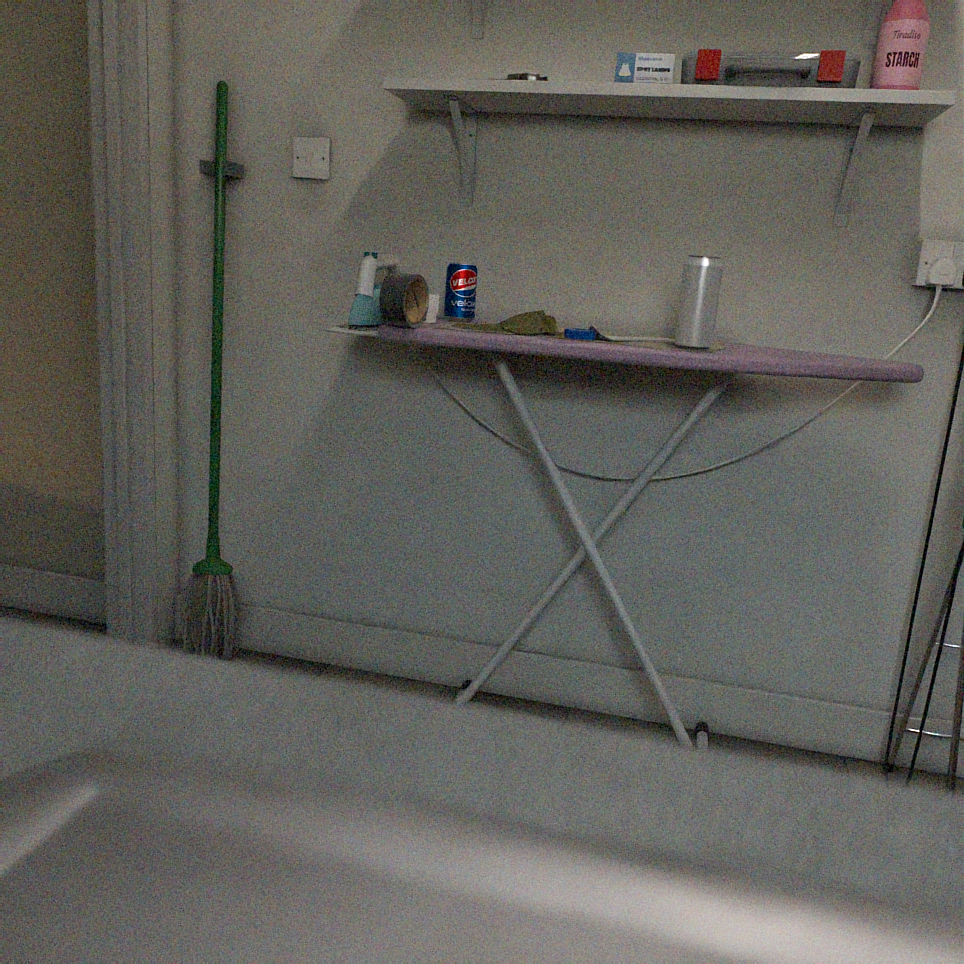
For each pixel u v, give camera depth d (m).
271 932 0.115
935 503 1.742
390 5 1.843
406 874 0.128
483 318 1.938
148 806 0.138
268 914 0.118
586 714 2.048
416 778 0.156
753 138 1.734
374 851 0.131
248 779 0.145
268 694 0.181
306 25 1.893
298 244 2.002
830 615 1.898
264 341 2.073
